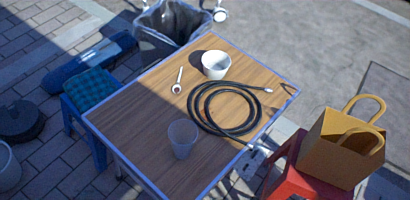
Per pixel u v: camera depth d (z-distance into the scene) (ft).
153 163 3.296
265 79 4.222
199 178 3.243
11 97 5.673
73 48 6.623
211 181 3.235
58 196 4.686
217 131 3.627
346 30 8.236
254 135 3.643
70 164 5.024
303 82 6.827
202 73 4.175
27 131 5.001
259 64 4.392
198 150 3.447
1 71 6.010
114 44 6.476
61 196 4.692
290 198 5.123
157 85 3.969
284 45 7.527
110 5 7.673
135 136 3.478
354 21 8.549
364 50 7.803
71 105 4.456
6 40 6.535
